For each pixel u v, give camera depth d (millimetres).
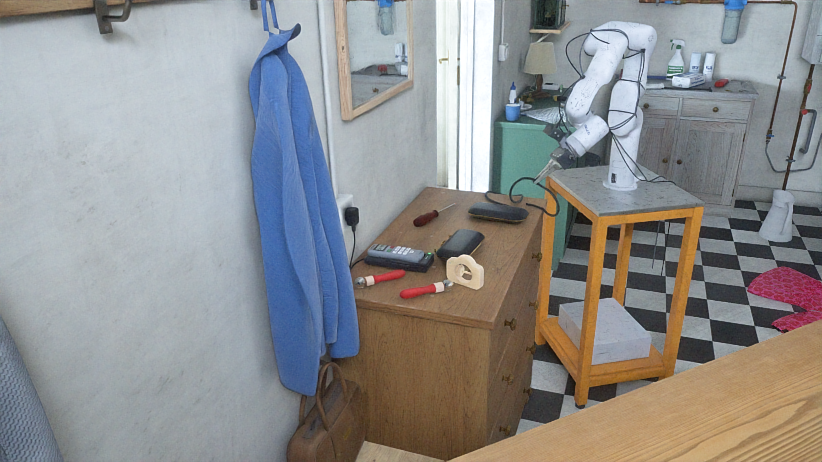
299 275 1218
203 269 1171
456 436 1712
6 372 695
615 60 2055
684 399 1080
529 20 4016
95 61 884
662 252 3795
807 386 1106
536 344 2909
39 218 830
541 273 2757
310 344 1345
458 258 1652
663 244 3896
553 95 3941
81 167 883
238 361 1319
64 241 871
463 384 1634
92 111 890
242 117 1229
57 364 885
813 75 4099
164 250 1064
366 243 1902
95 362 951
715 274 3530
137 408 1049
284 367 1395
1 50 753
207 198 1156
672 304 2438
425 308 1573
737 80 4259
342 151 1669
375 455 1661
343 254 1431
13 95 775
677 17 4233
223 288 1237
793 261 3657
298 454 1409
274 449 1513
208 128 1135
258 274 1352
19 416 716
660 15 4263
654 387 1111
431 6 2201
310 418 1496
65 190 863
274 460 1520
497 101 3407
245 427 1377
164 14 999
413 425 1749
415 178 2262
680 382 1122
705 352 2858
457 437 1712
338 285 1445
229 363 1289
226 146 1192
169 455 1142
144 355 1049
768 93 4226
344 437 1514
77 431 934
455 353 1603
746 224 4150
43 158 825
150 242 1031
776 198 3935
